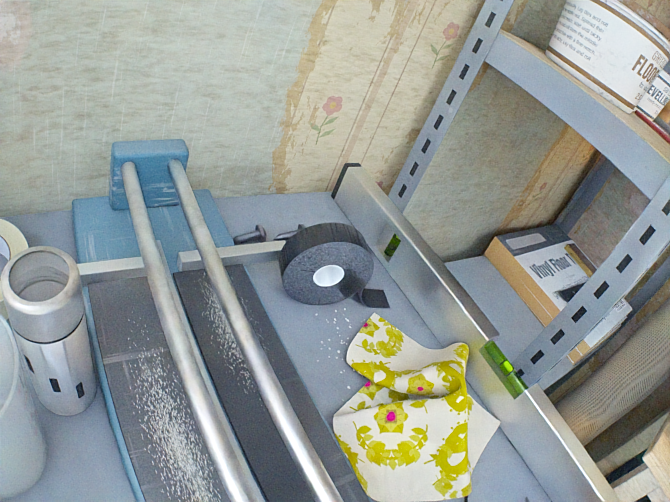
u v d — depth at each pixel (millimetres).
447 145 691
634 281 368
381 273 503
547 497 344
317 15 424
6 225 330
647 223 349
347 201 553
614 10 375
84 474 240
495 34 463
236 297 304
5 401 248
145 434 258
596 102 378
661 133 491
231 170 525
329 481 228
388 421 341
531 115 744
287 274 394
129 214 402
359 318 442
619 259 378
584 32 417
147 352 303
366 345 409
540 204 1047
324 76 489
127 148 368
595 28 403
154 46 365
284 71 459
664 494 478
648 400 946
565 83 404
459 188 802
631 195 973
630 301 963
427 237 874
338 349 404
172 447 259
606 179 993
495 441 380
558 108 417
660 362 741
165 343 315
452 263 878
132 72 372
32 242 358
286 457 283
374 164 642
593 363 1102
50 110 350
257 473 267
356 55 486
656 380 757
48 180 400
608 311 405
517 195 943
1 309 282
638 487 518
